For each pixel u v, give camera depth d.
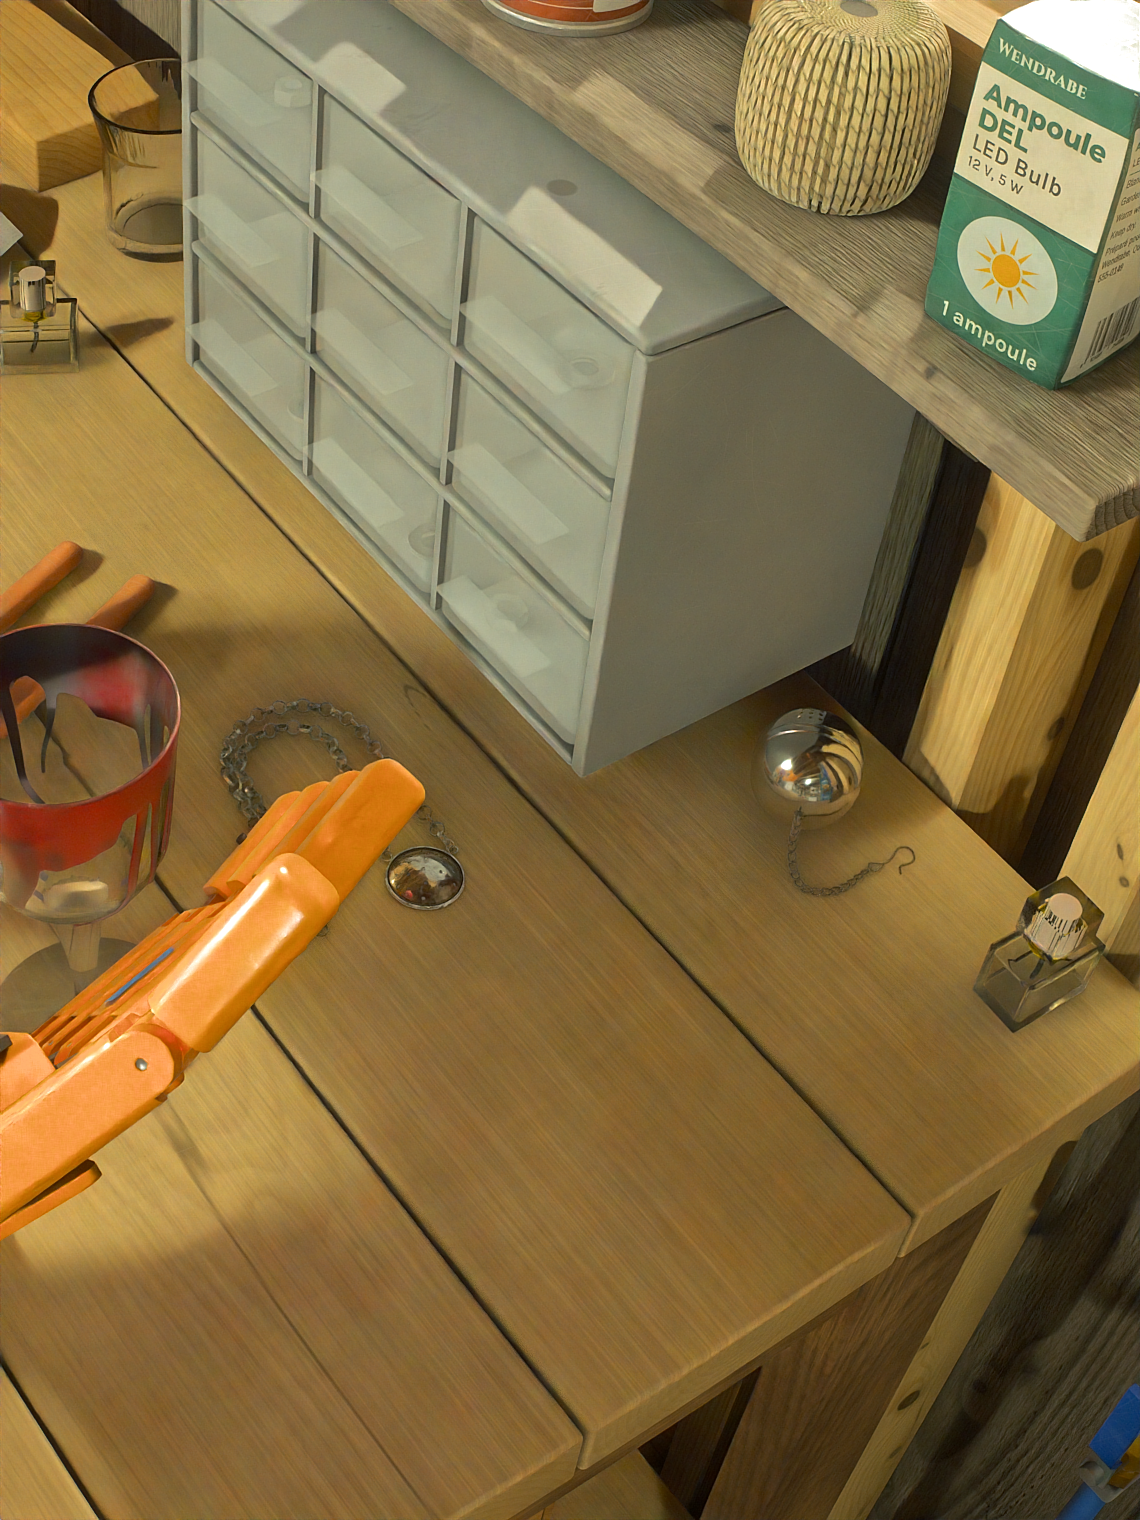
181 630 0.991
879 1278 0.960
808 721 0.919
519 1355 0.758
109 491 1.053
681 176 0.766
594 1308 0.773
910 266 0.739
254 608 1.005
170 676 0.721
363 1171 0.804
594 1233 0.795
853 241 0.747
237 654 0.983
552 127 0.826
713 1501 1.210
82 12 1.591
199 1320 0.754
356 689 0.975
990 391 0.693
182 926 0.425
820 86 0.715
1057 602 0.889
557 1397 0.752
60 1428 0.718
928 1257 0.991
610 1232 0.795
